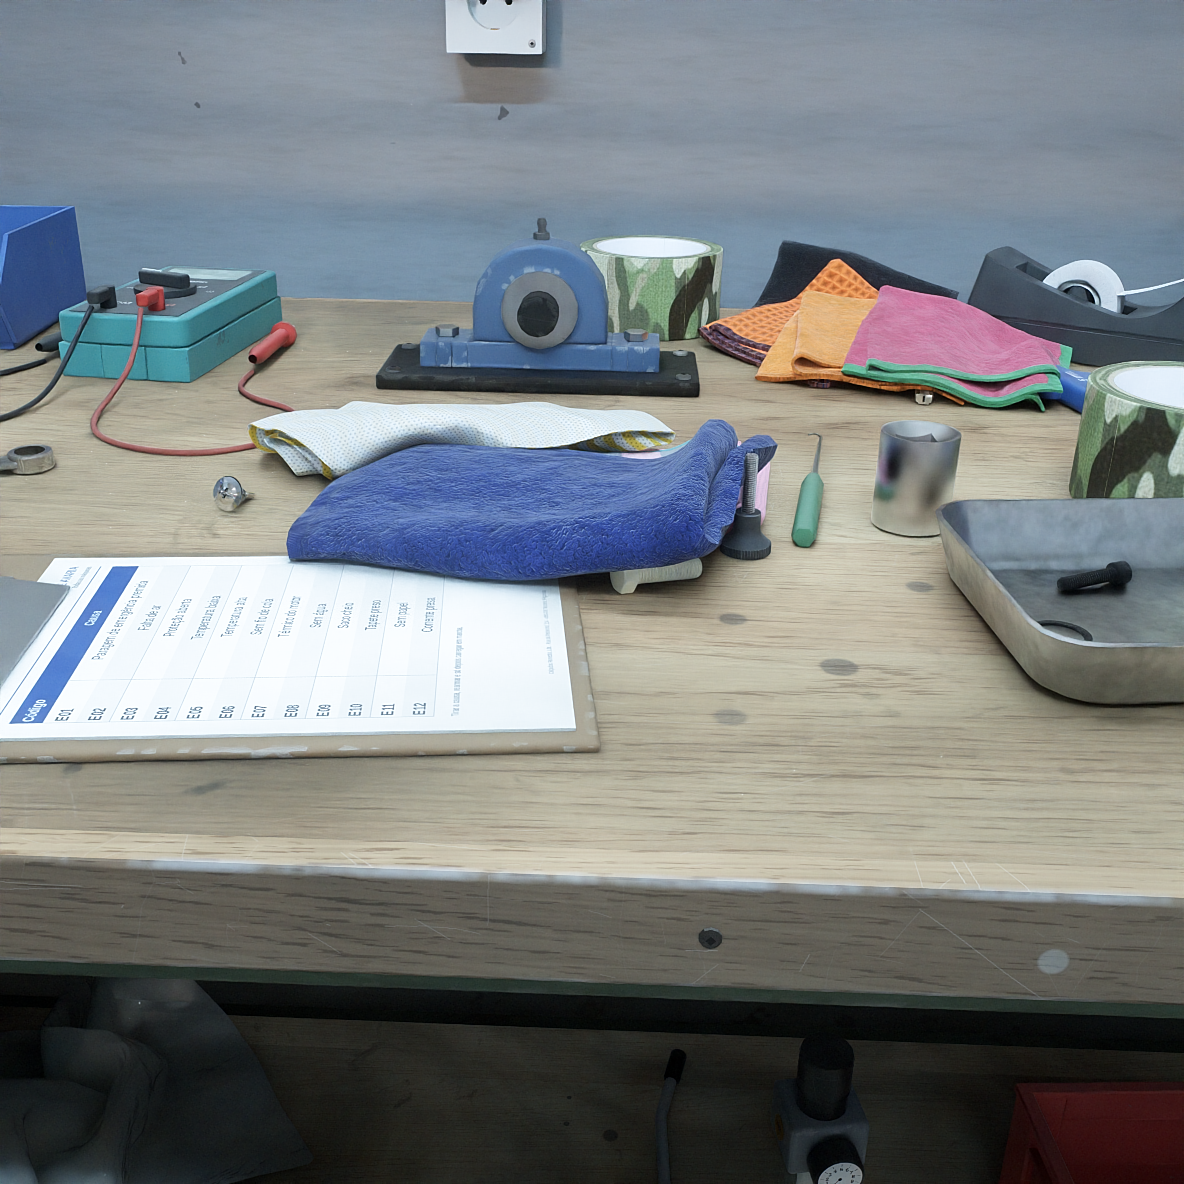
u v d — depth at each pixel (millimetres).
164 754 414
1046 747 433
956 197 1044
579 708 445
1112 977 372
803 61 1007
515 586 533
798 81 1013
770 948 372
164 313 813
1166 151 1024
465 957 378
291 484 653
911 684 471
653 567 516
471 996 1396
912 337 844
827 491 656
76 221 986
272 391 804
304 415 669
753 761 422
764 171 1041
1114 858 377
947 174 1037
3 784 402
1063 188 1038
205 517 610
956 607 532
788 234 1060
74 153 1055
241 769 412
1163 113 1012
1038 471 690
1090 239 1053
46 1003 1324
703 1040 1264
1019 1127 1054
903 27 995
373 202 1062
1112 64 1000
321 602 516
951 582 555
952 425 763
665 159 1040
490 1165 1125
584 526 520
